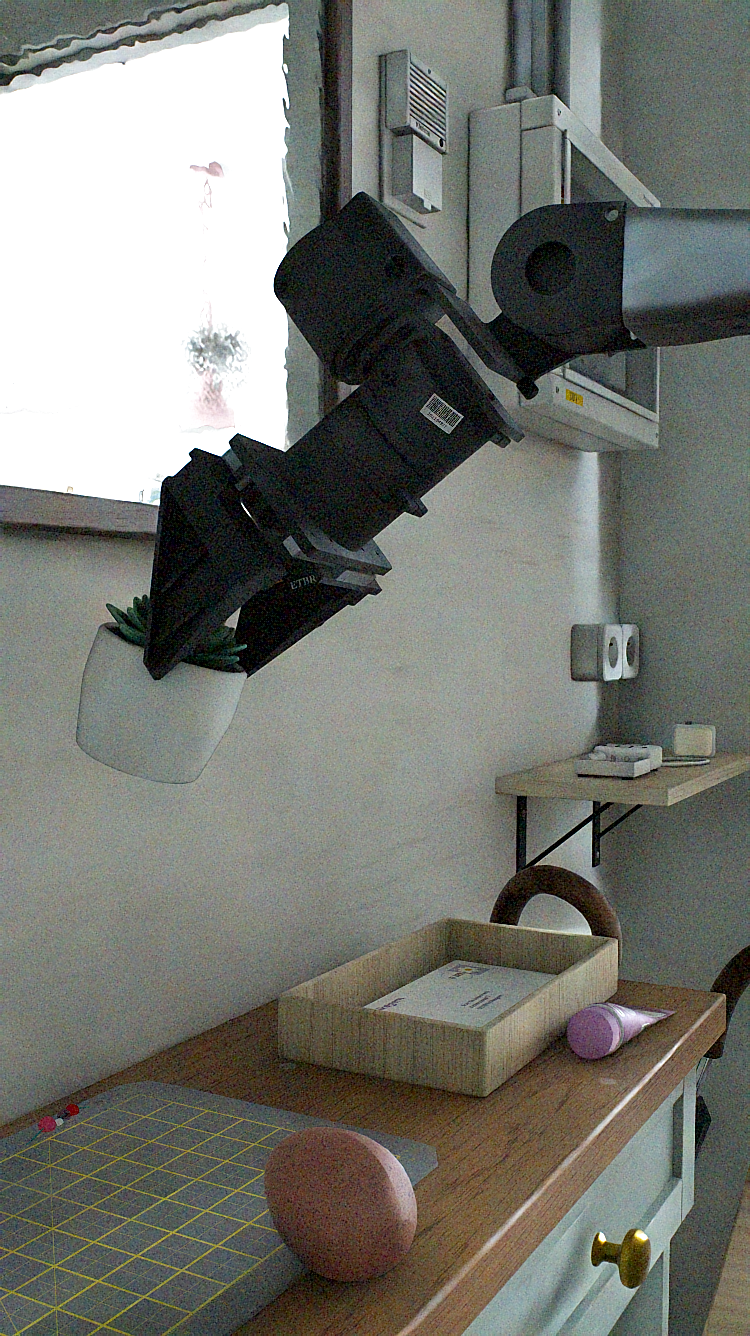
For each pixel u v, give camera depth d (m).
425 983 0.961
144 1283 0.541
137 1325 0.508
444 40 1.220
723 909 1.670
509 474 1.382
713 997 0.968
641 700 1.714
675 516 1.684
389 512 0.627
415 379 0.597
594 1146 0.709
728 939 1.668
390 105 1.104
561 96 1.449
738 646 1.649
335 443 0.612
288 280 0.627
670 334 0.574
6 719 0.737
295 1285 0.545
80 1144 0.686
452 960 1.045
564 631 1.541
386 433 0.602
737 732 1.654
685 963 1.696
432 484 0.628
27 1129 0.706
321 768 1.048
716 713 1.666
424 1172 0.653
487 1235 0.590
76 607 0.787
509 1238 0.602
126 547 0.827
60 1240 0.578
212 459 0.610
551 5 1.463
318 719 1.042
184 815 0.887
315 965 1.046
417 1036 0.780
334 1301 0.532
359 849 1.107
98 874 0.810
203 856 0.908
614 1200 0.834
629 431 1.446
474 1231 0.594
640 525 1.707
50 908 0.772
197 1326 0.508
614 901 1.734
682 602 1.683
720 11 1.633
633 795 1.290
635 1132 0.777
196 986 0.904
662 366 1.685
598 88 1.611
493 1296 0.587
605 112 1.636
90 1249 0.570
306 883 1.031
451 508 1.255
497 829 1.373
